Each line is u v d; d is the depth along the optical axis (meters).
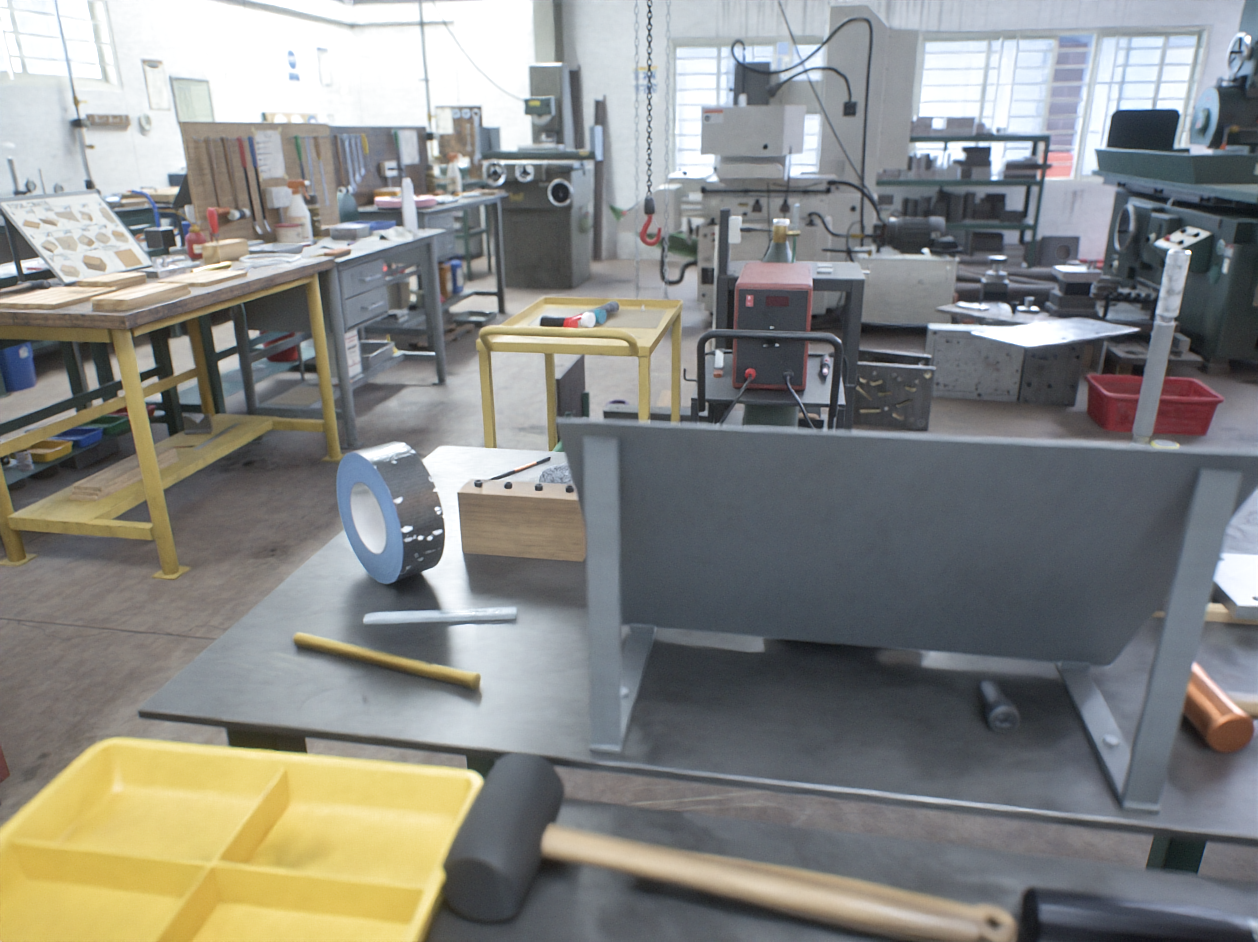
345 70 9.140
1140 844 1.726
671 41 8.754
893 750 0.713
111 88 6.095
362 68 9.361
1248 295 4.779
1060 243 8.713
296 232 4.055
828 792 0.675
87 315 2.477
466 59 9.145
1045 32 8.171
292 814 0.676
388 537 0.937
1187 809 0.649
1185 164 5.447
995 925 0.565
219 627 2.512
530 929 0.581
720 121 5.479
